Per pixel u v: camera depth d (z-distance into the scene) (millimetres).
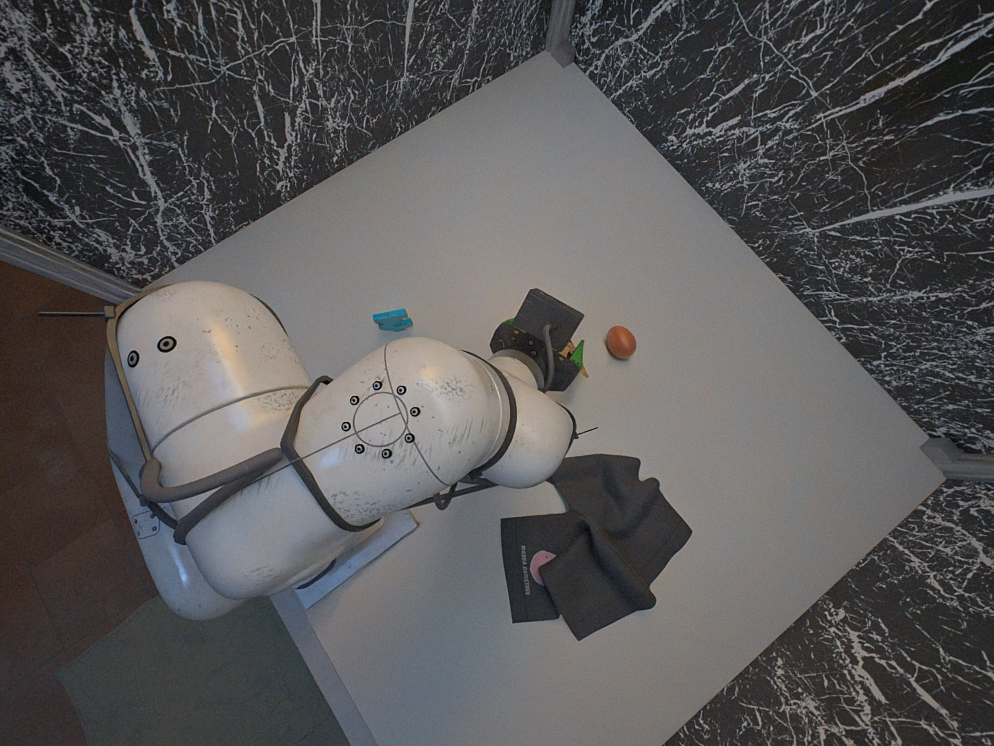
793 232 591
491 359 428
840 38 423
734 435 601
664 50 592
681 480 587
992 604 416
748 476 588
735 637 542
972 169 398
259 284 651
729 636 542
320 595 537
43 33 358
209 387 172
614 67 684
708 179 659
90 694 1223
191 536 163
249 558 157
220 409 170
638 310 644
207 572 162
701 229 677
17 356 1457
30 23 349
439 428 156
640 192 692
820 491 584
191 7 404
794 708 452
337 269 657
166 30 407
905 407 607
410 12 544
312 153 634
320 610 546
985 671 373
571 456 593
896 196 462
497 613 546
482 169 701
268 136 566
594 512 542
